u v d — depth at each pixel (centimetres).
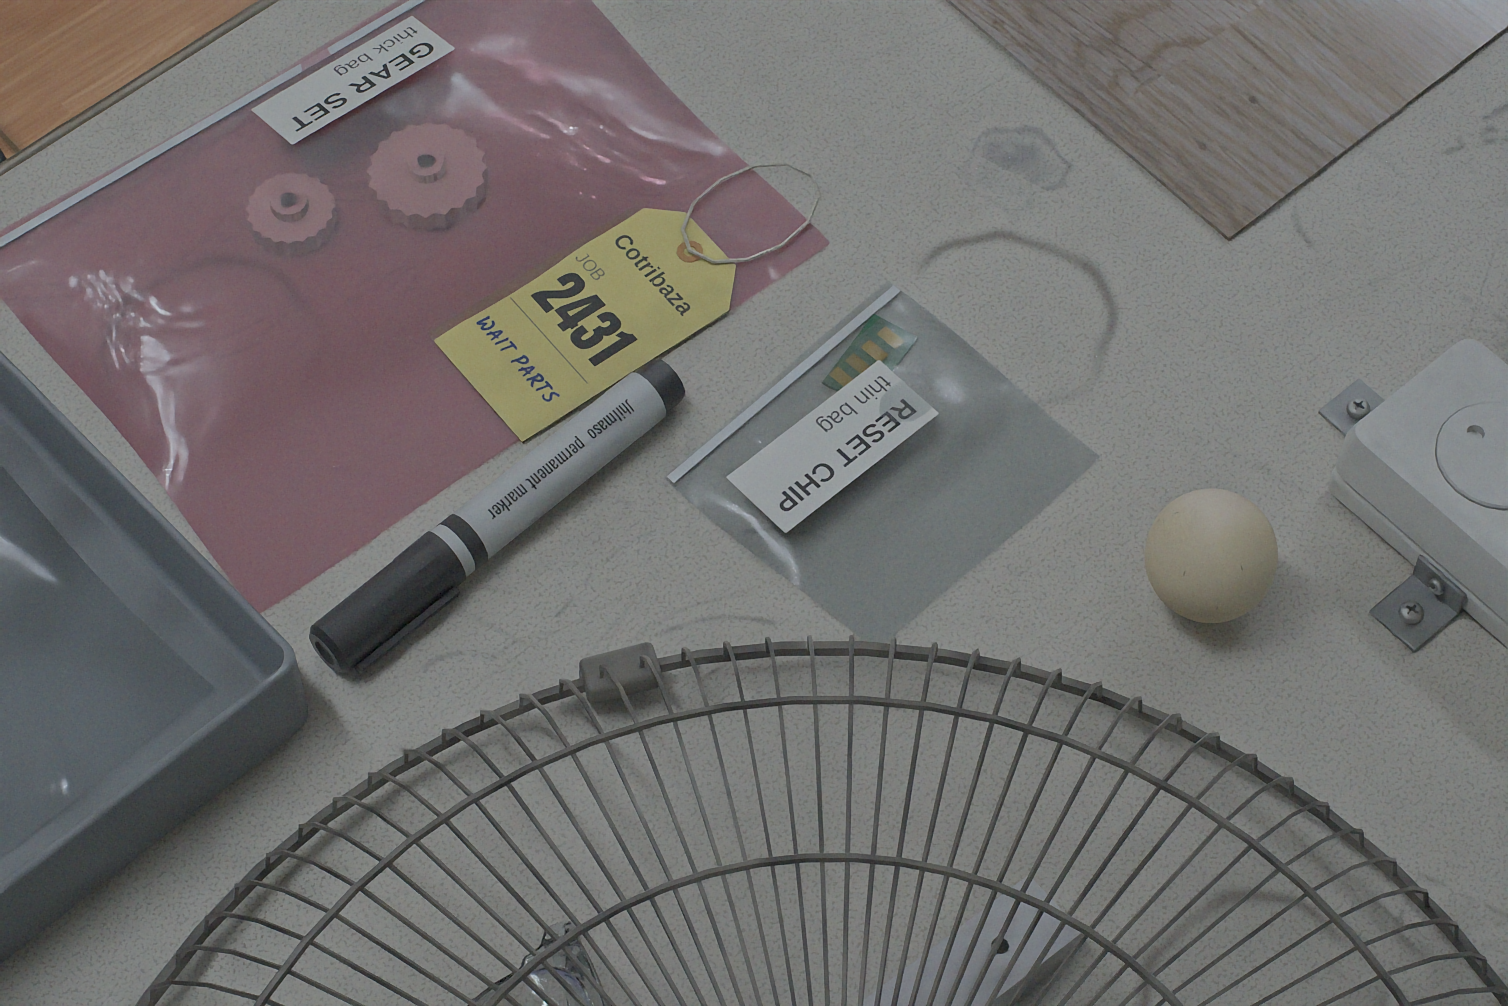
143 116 105.3
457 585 95.3
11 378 95.9
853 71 106.4
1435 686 94.3
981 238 102.8
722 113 105.4
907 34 107.2
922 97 105.8
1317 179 104.1
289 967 83.0
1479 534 93.1
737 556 96.5
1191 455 98.5
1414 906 90.6
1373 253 102.6
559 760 92.9
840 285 101.8
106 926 90.1
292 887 90.8
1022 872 91.1
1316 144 104.6
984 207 103.5
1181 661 94.7
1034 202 103.6
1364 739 93.4
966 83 106.1
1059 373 100.1
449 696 94.0
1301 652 94.9
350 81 104.1
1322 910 84.0
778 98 105.8
